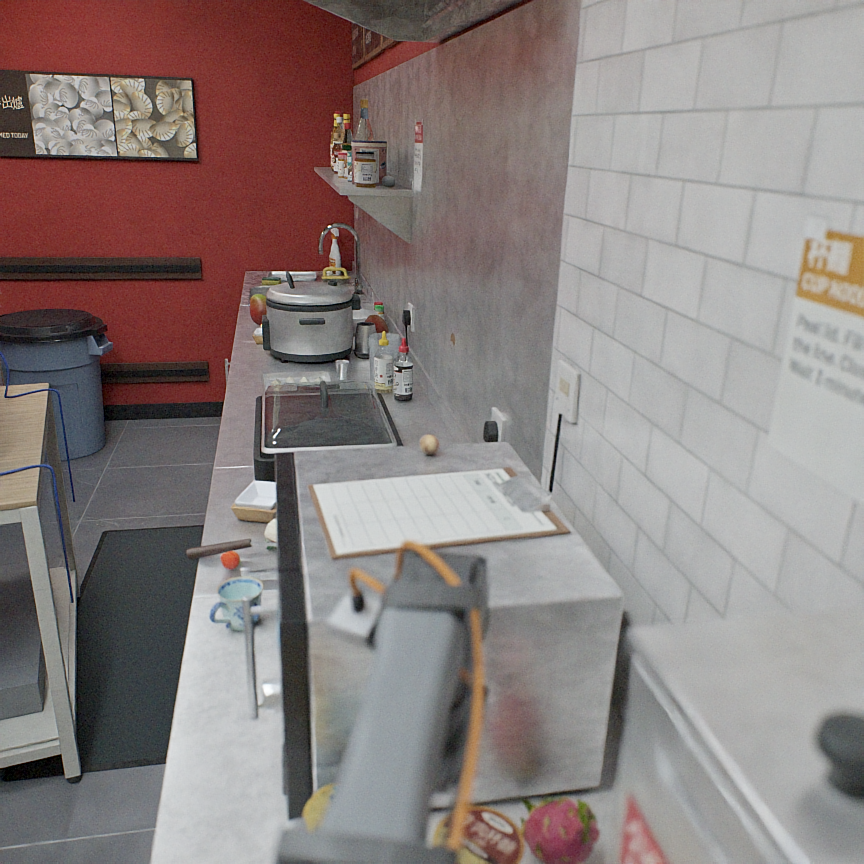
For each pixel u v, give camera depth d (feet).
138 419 16.178
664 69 3.198
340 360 9.046
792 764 1.273
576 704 3.213
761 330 2.631
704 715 1.376
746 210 2.686
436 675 1.672
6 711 7.232
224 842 3.134
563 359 4.464
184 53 14.065
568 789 3.371
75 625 8.738
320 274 15.605
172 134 14.391
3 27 13.426
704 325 2.980
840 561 2.302
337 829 1.388
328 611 2.896
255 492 5.898
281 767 3.510
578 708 3.222
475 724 1.519
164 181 14.730
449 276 7.322
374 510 3.637
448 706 1.704
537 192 4.812
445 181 7.323
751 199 2.655
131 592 10.178
